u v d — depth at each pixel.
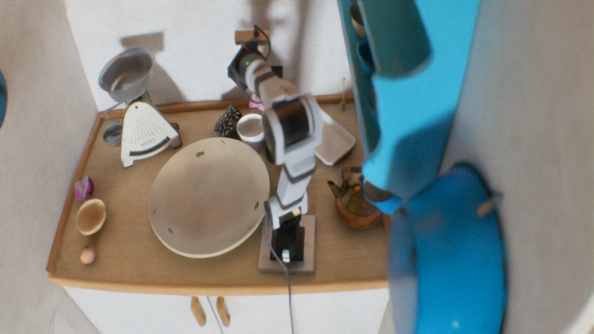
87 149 1.230
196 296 1.004
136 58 1.105
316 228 1.041
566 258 0.280
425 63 0.513
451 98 0.537
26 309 0.792
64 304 1.020
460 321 0.418
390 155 0.609
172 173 1.133
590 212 0.242
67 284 0.951
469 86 0.505
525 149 0.363
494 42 0.419
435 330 0.435
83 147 1.225
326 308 1.062
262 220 1.062
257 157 1.144
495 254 0.406
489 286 0.402
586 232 0.248
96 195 1.127
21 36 0.808
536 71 0.330
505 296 0.390
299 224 0.946
